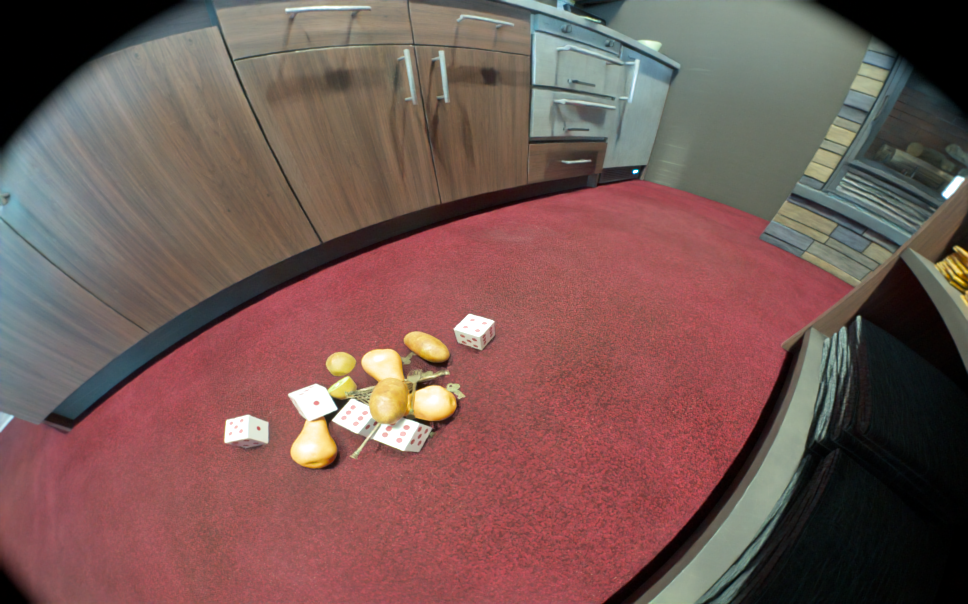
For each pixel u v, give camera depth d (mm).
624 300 604
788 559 147
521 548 302
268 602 223
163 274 409
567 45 411
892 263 230
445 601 252
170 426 406
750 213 1137
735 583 162
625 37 445
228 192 392
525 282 649
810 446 262
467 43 348
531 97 597
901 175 329
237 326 594
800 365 370
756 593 134
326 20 173
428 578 274
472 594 259
